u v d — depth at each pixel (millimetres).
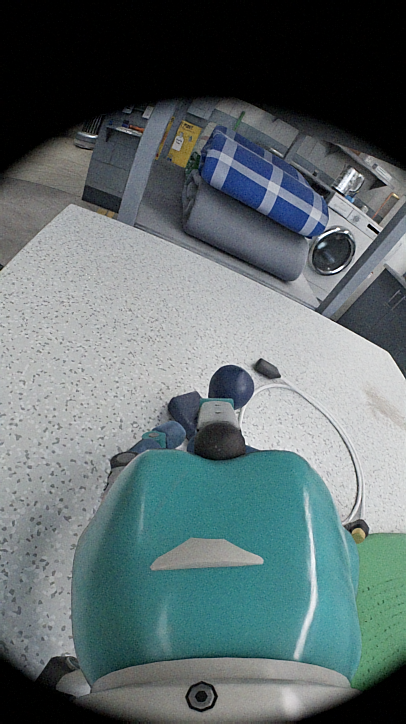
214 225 523
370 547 242
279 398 320
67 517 156
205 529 55
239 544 51
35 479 159
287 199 504
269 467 67
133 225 476
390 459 358
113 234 376
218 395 182
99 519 66
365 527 235
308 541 52
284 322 453
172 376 262
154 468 66
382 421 411
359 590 210
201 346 310
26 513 147
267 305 462
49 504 155
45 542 143
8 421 170
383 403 453
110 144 2030
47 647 116
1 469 153
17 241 1632
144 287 329
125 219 452
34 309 233
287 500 59
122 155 2117
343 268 2429
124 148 2072
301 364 393
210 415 91
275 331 417
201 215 510
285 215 517
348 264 2399
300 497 59
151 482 63
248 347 355
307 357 416
